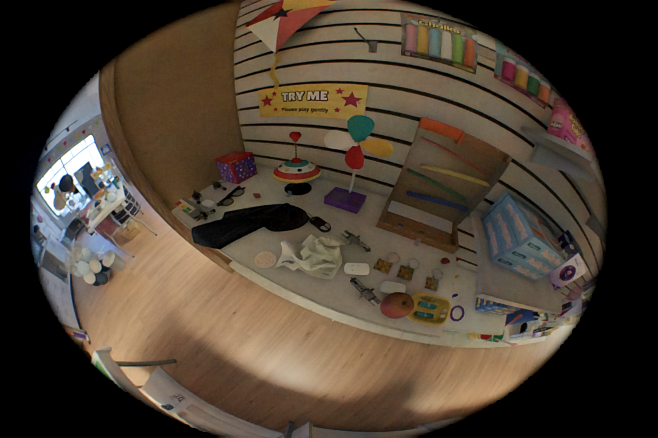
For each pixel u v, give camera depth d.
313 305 0.868
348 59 0.221
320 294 0.315
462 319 0.419
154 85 0.140
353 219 0.488
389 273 0.354
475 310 0.436
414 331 0.234
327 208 0.522
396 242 0.425
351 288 0.327
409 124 0.341
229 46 0.178
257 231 0.440
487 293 0.196
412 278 0.340
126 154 0.233
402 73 0.209
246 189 0.595
